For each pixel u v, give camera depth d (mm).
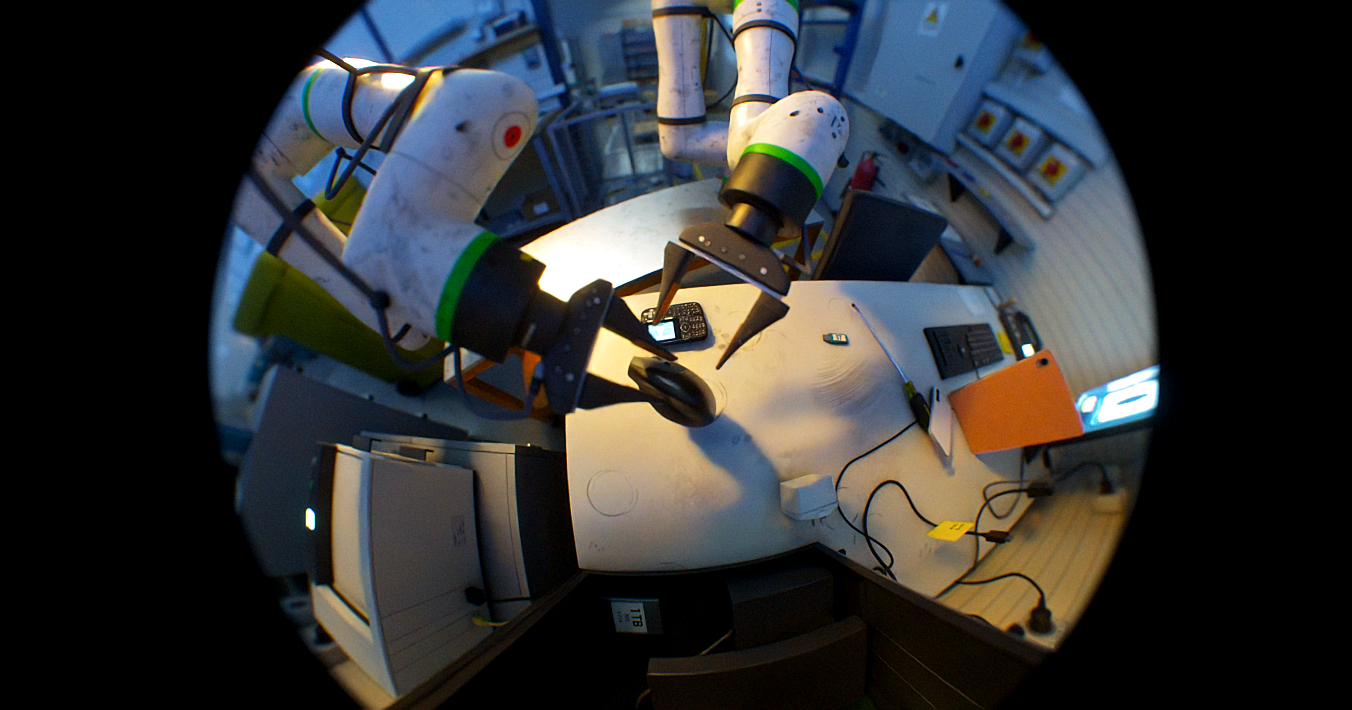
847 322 450
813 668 101
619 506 337
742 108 262
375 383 1233
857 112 989
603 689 134
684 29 232
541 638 131
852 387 397
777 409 390
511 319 154
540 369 199
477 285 135
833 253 588
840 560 204
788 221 221
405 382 1044
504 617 240
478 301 137
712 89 3803
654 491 347
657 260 583
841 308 464
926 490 299
